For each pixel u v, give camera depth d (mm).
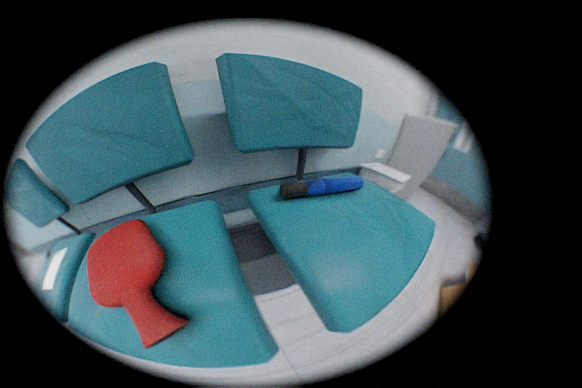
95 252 106
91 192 158
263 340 50
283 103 155
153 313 54
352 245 137
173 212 257
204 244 175
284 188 230
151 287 95
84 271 93
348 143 274
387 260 96
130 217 349
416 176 401
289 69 85
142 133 133
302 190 226
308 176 465
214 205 279
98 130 85
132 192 243
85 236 194
